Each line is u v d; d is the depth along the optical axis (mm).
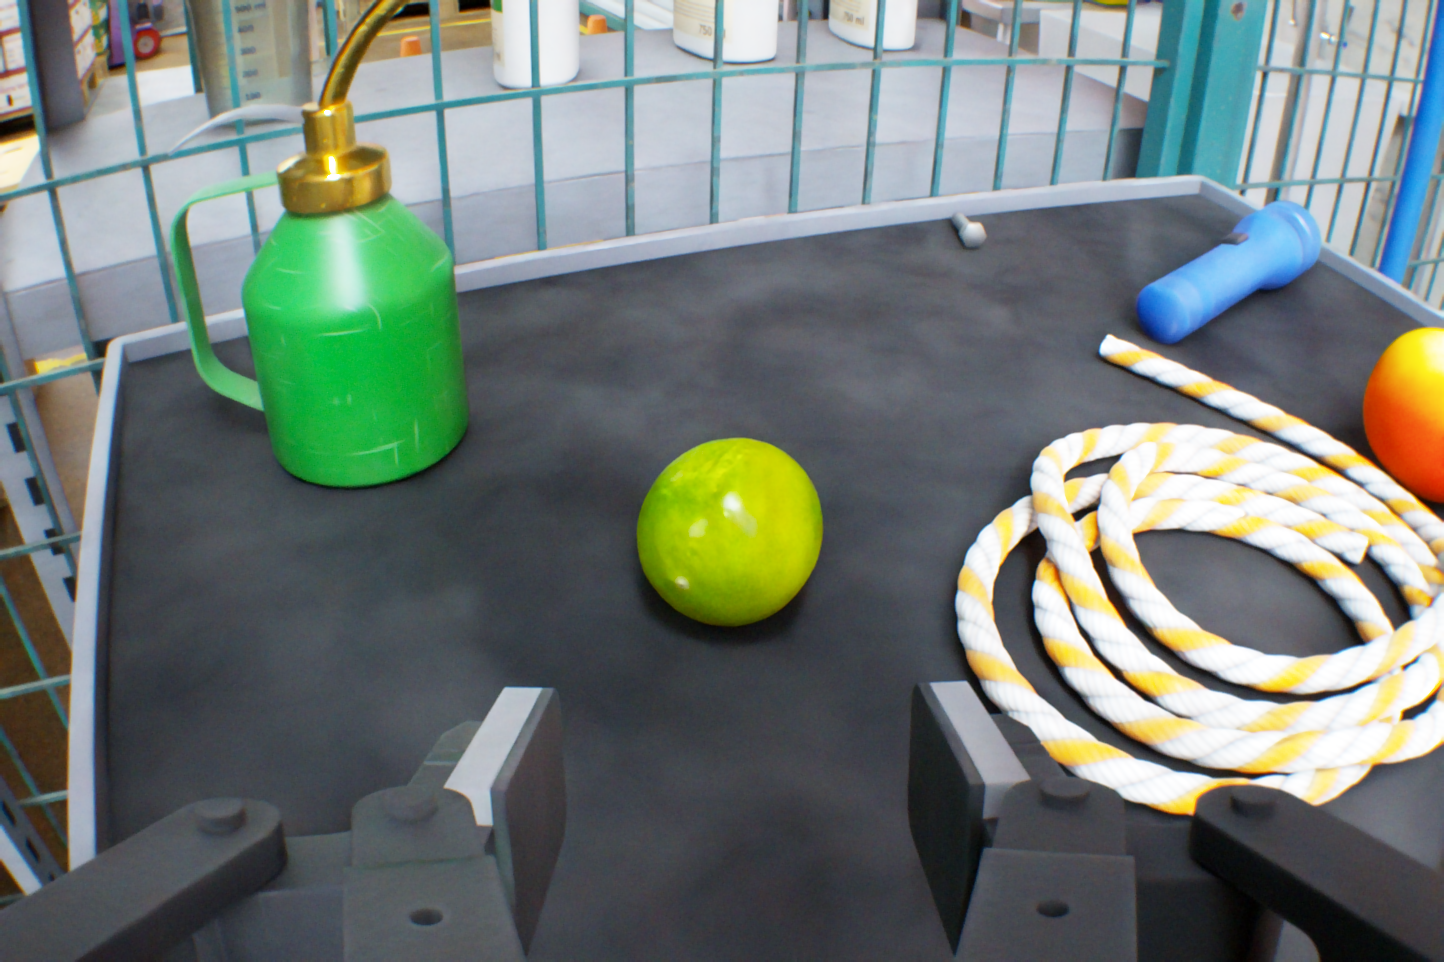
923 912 238
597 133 674
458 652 307
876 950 229
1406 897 70
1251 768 257
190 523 351
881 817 262
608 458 391
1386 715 265
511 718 127
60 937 67
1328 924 72
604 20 3528
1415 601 317
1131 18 638
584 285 511
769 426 411
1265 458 389
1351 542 342
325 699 288
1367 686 269
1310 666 285
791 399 428
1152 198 658
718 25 536
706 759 277
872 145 615
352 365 342
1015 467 393
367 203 338
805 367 450
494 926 68
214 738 272
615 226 630
